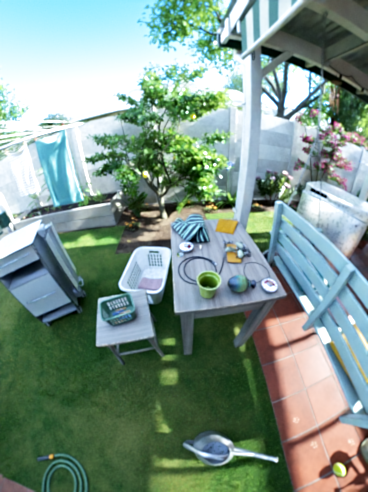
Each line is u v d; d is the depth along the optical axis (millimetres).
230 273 726
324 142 2343
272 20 236
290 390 706
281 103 4574
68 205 2711
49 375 807
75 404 677
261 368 895
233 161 2847
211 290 573
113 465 385
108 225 2677
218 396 783
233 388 814
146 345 1117
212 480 330
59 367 884
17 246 775
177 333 1197
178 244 925
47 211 2662
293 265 882
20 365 794
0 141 3509
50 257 1084
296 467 288
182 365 985
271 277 683
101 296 1506
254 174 1175
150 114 1471
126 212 3083
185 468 400
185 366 978
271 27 254
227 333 1164
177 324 1263
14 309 1260
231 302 602
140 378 905
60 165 1455
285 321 1166
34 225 1007
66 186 1606
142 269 1761
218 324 1237
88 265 1887
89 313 1339
